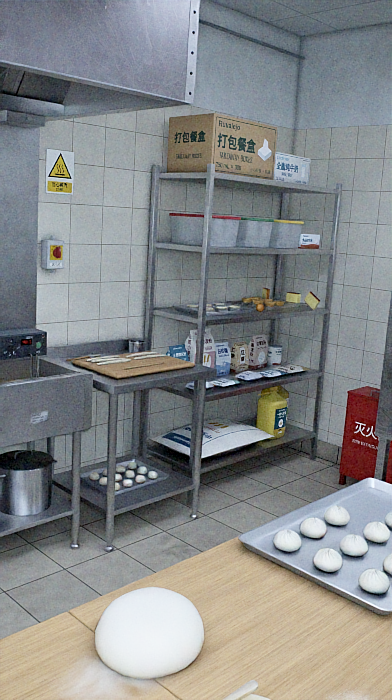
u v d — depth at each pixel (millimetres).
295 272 4520
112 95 2721
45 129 3104
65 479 3390
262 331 4553
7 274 3102
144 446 3895
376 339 4125
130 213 3558
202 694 1028
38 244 3194
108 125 3352
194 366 3332
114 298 3587
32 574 2840
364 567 1450
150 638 1057
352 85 4062
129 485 3325
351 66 4053
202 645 1151
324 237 4325
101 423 3682
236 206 4139
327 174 4260
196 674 1074
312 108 4288
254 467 4267
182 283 3929
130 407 3814
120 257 3565
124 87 2183
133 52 2183
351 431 3965
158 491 3315
